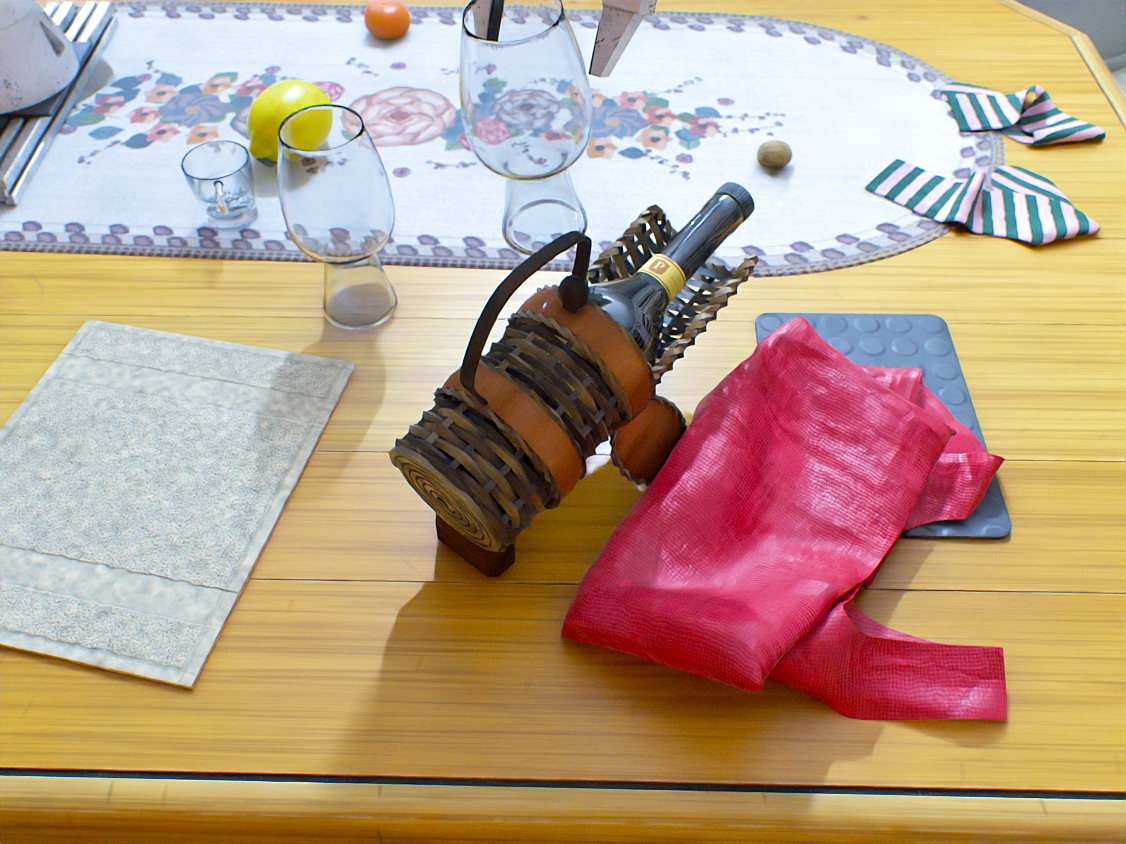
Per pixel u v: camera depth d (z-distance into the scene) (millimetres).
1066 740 606
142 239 929
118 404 790
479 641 654
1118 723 612
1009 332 837
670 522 659
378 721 619
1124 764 596
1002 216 934
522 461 606
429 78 1108
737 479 675
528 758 603
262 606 674
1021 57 1125
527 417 602
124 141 1035
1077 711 618
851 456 701
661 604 600
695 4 1215
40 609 669
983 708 606
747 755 602
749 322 849
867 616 657
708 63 1122
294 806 586
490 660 645
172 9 1220
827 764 598
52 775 602
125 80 1113
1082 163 992
